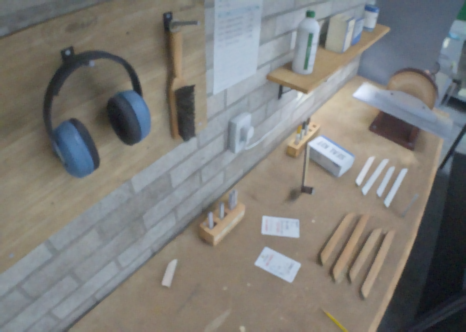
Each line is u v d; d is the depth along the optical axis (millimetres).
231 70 751
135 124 442
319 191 1053
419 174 1115
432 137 1307
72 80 412
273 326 711
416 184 1073
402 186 1067
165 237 887
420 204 998
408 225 931
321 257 841
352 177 1104
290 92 1111
